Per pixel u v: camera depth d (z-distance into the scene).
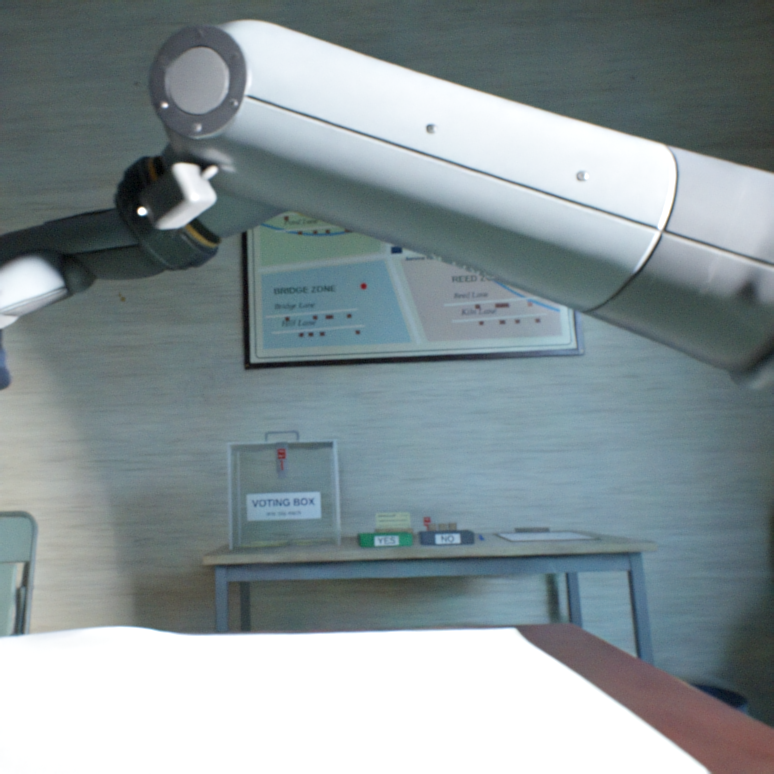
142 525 2.346
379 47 2.589
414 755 0.345
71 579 2.330
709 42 2.518
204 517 2.339
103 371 2.443
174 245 0.368
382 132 0.262
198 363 2.428
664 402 2.316
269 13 2.638
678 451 2.287
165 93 0.282
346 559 1.715
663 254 0.240
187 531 2.335
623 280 0.249
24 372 2.459
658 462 2.285
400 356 2.376
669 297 0.245
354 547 1.822
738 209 0.234
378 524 2.120
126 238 0.369
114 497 2.367
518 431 2.327
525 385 2.351
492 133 0.255
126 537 2.343
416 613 2.250
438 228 0.268
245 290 2.446
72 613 2.312
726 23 2.526
